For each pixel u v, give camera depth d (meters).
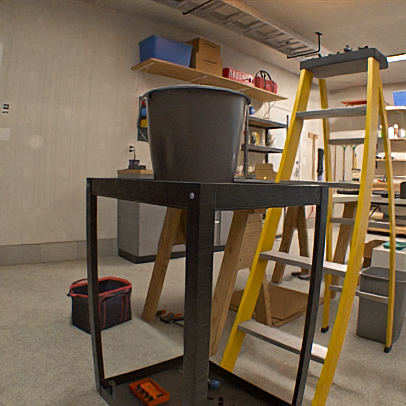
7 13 2.632
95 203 0.995
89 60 3.229
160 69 3.562
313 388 1.238
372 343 1.596
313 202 0.807
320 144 6.081
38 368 1.291
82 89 3.216
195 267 0.583
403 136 5.048
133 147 3.647
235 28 3.436
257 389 1.018
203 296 0.591
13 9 2.661
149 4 3.247
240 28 3.826
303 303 2.226
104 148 3.429
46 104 2.993
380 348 1.530
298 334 1.789
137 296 2.379
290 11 3.255
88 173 3.335
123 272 2.973
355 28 3.438
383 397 1.125
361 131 5.811
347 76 5.290
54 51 2.979
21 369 1.259
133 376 1.102
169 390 1.057
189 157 0.833
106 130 3.428
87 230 0.973
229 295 1.603
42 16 2.849
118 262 3.312
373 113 1.137
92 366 1.380
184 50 3.529
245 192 0.646
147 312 1.988
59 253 3.176
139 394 0.989
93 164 3.363
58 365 1.344
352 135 5.963
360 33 3.549
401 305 1.526
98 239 3.455
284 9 3.225
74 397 1.126
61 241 3.186
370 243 3.321
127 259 3.415
